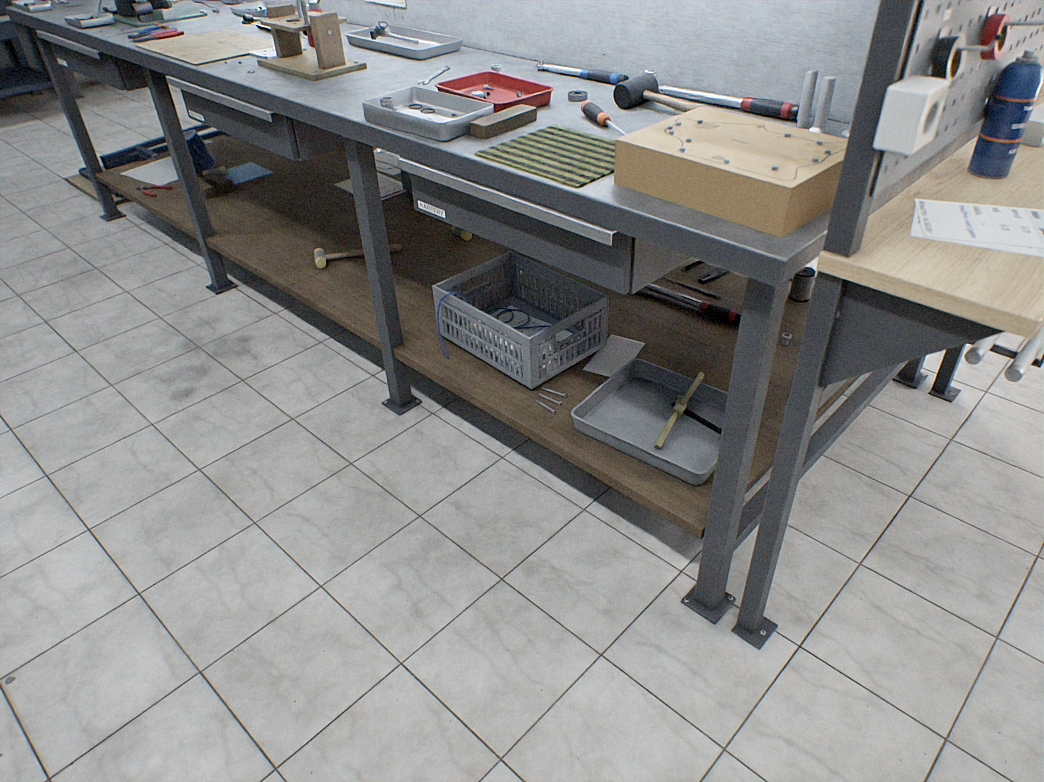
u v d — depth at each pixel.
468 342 2.063
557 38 1.936
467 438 2.137
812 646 1.565
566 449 1.757
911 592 1.672
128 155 4.015
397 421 2.207
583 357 2.038
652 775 1.358
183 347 2.563
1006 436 2.089
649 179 1.235
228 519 1.901
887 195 1.269
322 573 1.753
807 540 1.800
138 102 5.074
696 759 1.380
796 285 2.259
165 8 2.583
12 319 2.745
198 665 1.564
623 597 1.678
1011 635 1.575
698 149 1.197
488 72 1.808
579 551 1.789
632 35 1.779
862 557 1.754
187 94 2.214
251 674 1.544
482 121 1.508
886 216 1.159
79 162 4.116
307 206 2.978
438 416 2.223
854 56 1.459
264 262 2.586
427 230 2.767
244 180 3.224
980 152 1.263
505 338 1.914
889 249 1.068
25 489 2.009
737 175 1.112
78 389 2.377
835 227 1.041
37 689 1.527
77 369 2.469
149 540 1.850
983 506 1.876
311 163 3.379
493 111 1.564
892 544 1.783
